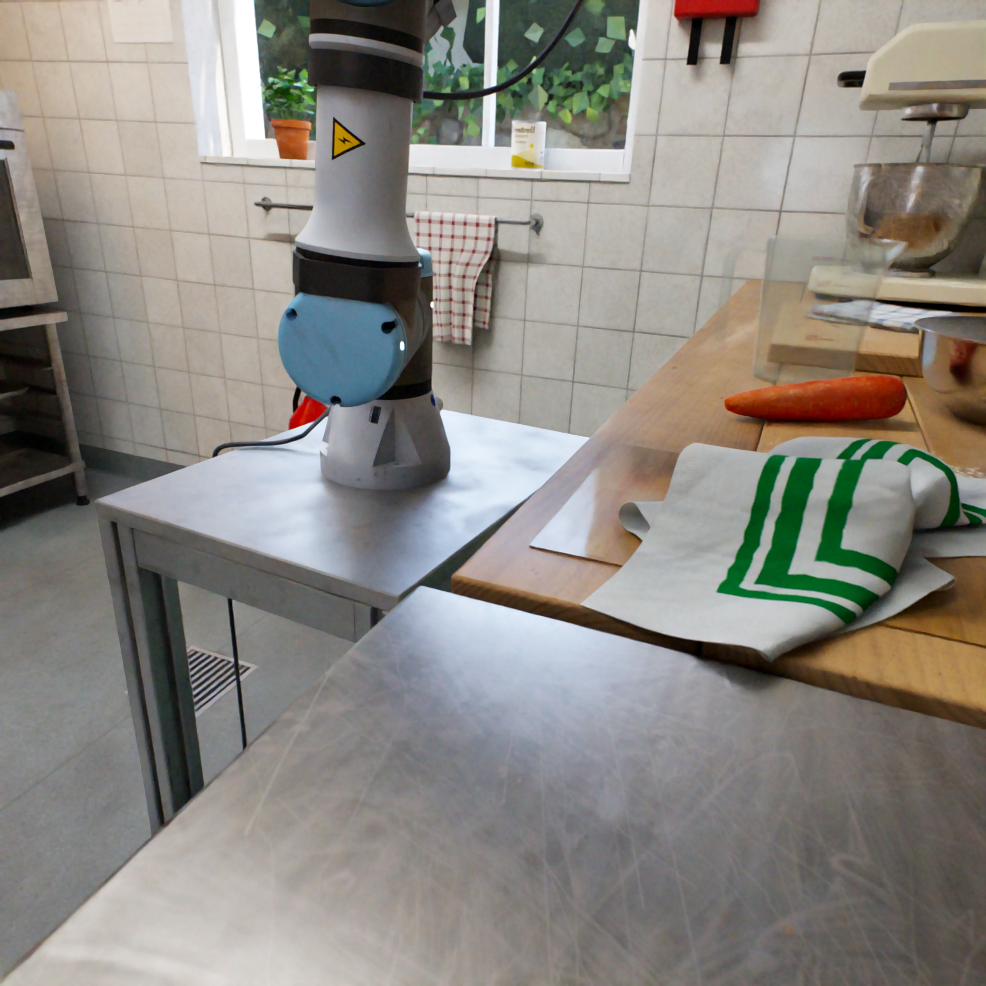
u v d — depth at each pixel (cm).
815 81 159.7
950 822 24.5
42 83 236.1
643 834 23.3
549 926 20.3
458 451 79.2
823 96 160.1
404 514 63.6
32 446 297.7
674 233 180.1
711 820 24.0
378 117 49.1
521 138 189.0
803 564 37.3
